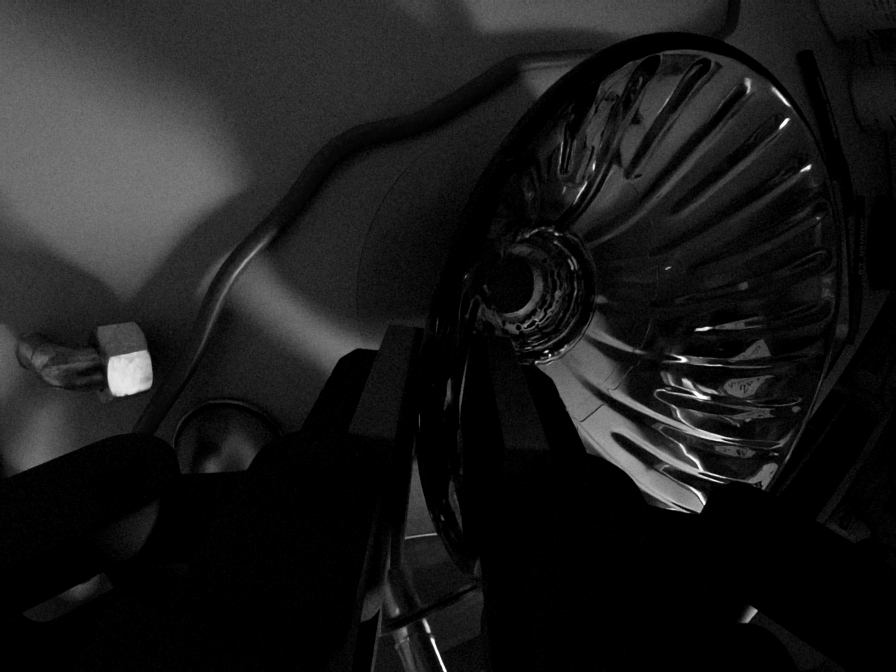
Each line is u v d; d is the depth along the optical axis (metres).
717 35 0.155
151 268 0.114
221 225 0.119
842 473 1.403
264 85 0.111
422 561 0.120
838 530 1.122
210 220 0.117
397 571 0.118
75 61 0.082
